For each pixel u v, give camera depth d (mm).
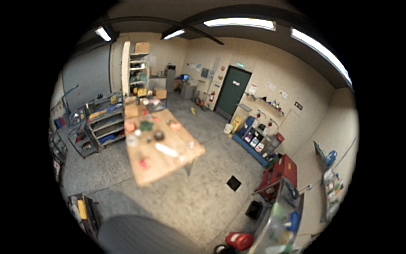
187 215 1020
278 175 1107
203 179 1621
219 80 3210
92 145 969
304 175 881
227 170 1905
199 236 745
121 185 967
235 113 3213
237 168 2003
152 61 2969
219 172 1824
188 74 4379
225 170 1895
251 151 2377
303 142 1544
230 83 3068
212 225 940
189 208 1127
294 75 1247
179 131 1182
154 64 3150
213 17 772
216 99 3646
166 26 1564
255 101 2505
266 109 2312
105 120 1156
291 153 1924
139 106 1384
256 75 2146
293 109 1637
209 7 568
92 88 1484
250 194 1507
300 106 1429
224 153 2283
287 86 1559
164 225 449
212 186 1544
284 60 1263
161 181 1359
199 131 2696
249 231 814
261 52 1651
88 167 701
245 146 2493
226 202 1323
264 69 1872
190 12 805
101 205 432
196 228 861
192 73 4137
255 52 1786
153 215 846
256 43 1579
